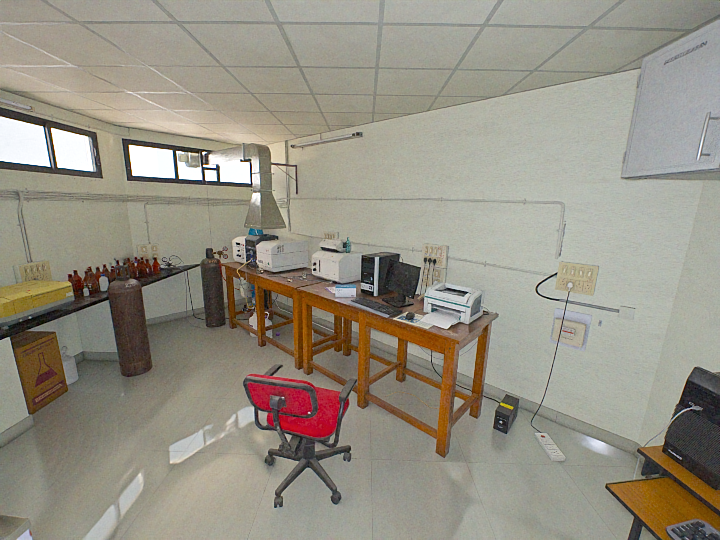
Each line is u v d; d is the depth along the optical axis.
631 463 2.095
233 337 3.937
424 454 2.146
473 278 2.794
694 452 1.116
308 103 2.710
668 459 1.192
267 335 3.837
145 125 3.608
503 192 2.516
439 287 2.351
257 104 2.763
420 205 3.053
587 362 2.289
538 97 2.256
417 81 2.176
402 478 1.953
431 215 2.988
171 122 3.452
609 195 2.065
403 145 3.084
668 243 1.905
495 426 2.390
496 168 2.525
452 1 1.311
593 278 2.141
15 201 2.604
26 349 2.389
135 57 1.880
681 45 1.263
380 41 1.648
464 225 2.779
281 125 3.503
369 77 2.126
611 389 2.212
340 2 1.335
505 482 1.936
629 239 2.028
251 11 1.410
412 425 2.282
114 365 3.203
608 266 2.124
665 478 1.183
